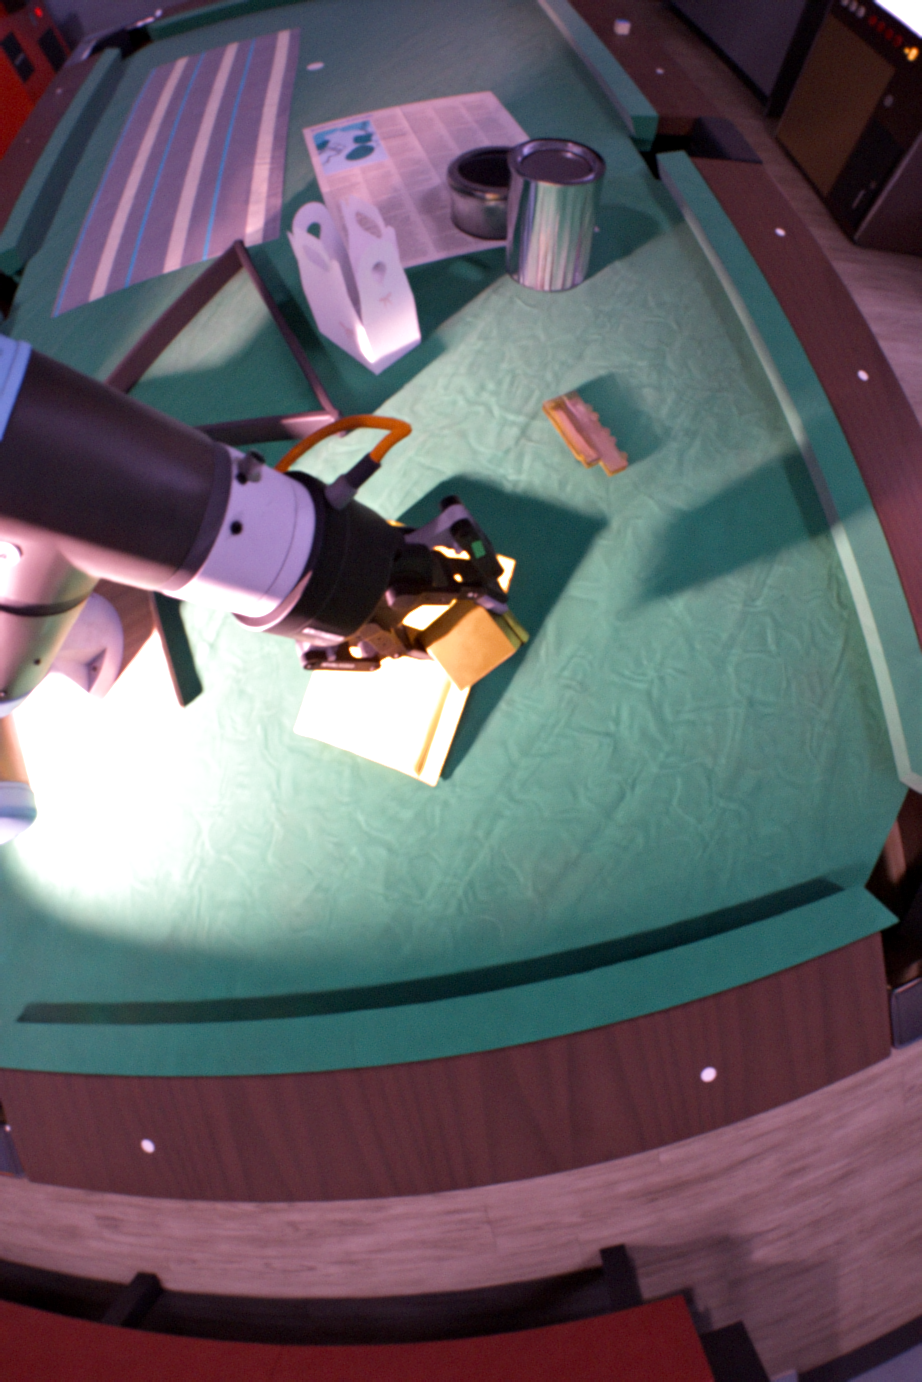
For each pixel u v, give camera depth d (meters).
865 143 1.259
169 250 0.507
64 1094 0.306
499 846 0.403
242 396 0.466
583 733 0.420
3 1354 0.489
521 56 0.625
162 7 1.544
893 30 0.912
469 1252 0.942
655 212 0.540
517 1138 0.325
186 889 0.383
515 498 0.454
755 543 0.457
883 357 0.466
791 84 1.561
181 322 0.472
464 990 0.381
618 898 0.399
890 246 1.524
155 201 0.528
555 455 0.463
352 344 0.454
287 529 0.184
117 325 0.483
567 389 0.478
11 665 0.150
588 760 0.417
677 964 0.356
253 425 0.426
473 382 0.475
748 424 0.481
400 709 0.406
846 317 0.474
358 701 0.406
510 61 0.619
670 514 0.458
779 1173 1.000
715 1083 0.337
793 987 0.352
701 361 0.493
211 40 0.649
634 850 0.406
